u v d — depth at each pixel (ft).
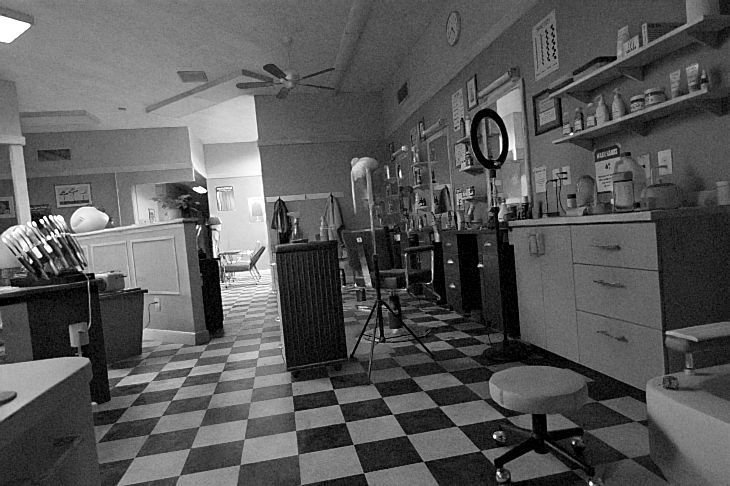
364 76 23.409
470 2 14.309
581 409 6.824
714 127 6.889
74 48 17.283
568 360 8.600
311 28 17.381
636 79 8.084
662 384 4.950
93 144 29.132
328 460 5.977
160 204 39.186
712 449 4.159
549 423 6.465
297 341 9.352
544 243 8.638
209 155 36.087
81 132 28.986
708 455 4.206
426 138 19.486
